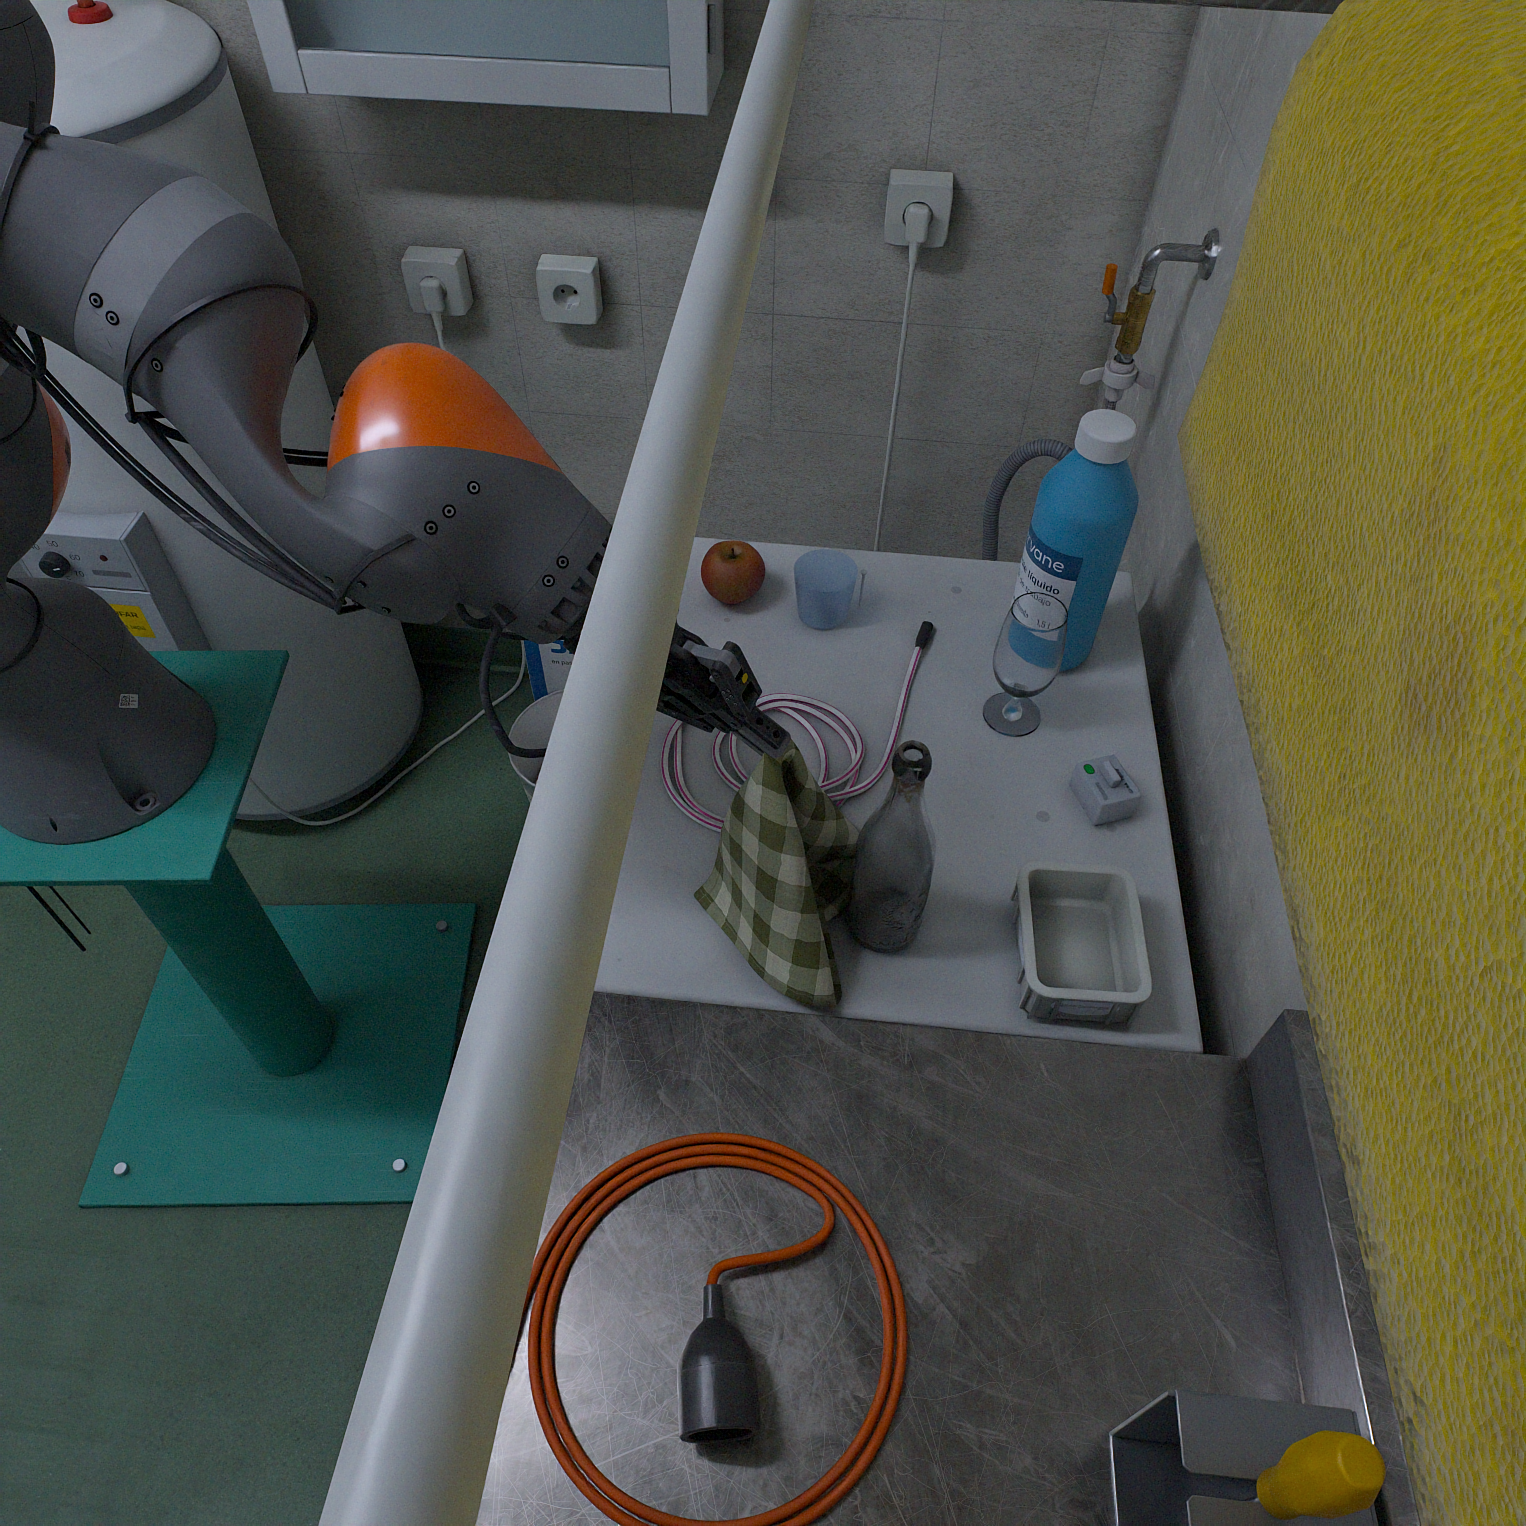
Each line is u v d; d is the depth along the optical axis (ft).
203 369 2.171
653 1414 2.316
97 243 2.098
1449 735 0.511
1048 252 5.205
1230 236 3.794
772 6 0.638
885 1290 2.454
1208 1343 2.414
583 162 5.118
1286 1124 2.560
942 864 3.392
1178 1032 3.053
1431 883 0.522
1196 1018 3.082
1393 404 0.593
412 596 2.315
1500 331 0.511
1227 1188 2.625
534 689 7.065
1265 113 3.547
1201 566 3.800
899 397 5.859
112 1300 5.156
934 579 4.204
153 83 4.047
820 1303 2.456
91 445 4.638
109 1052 5.926
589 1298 2.457
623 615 0.315
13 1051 5.920
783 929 2.954
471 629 7.503
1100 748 3.690
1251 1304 2.464
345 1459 0.189
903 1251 2.528
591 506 2.509
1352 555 0.646
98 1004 6.100
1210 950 3.386
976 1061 2.819
